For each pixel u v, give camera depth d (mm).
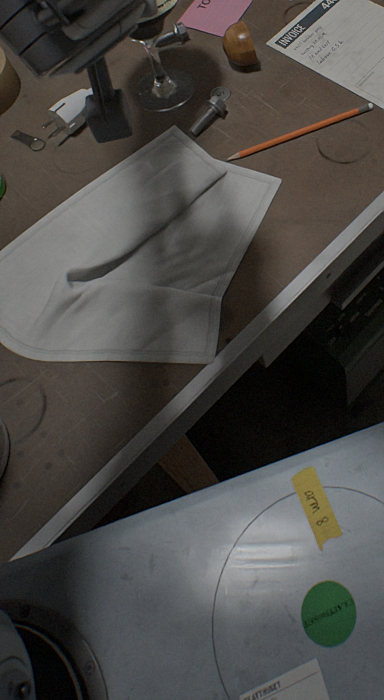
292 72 879
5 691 268
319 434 1515
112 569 389
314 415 1539
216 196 769
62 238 744
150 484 1003
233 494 409
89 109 423
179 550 393
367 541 392
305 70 880
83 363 661
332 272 733
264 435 1518
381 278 1388
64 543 400
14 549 569
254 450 1500
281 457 1490
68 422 629
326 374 1420
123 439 618
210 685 356
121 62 901
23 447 617
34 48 305
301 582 382
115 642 368
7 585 386
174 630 371
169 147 813
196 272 714
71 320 679
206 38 922
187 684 357
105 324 683
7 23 303
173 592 381
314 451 424
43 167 804
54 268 722
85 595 382
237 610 375
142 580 385
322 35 914
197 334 673
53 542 571
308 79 871
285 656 362
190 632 370
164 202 755
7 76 845
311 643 365
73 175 795
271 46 905
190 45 915
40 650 367
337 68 877
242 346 664
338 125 824
